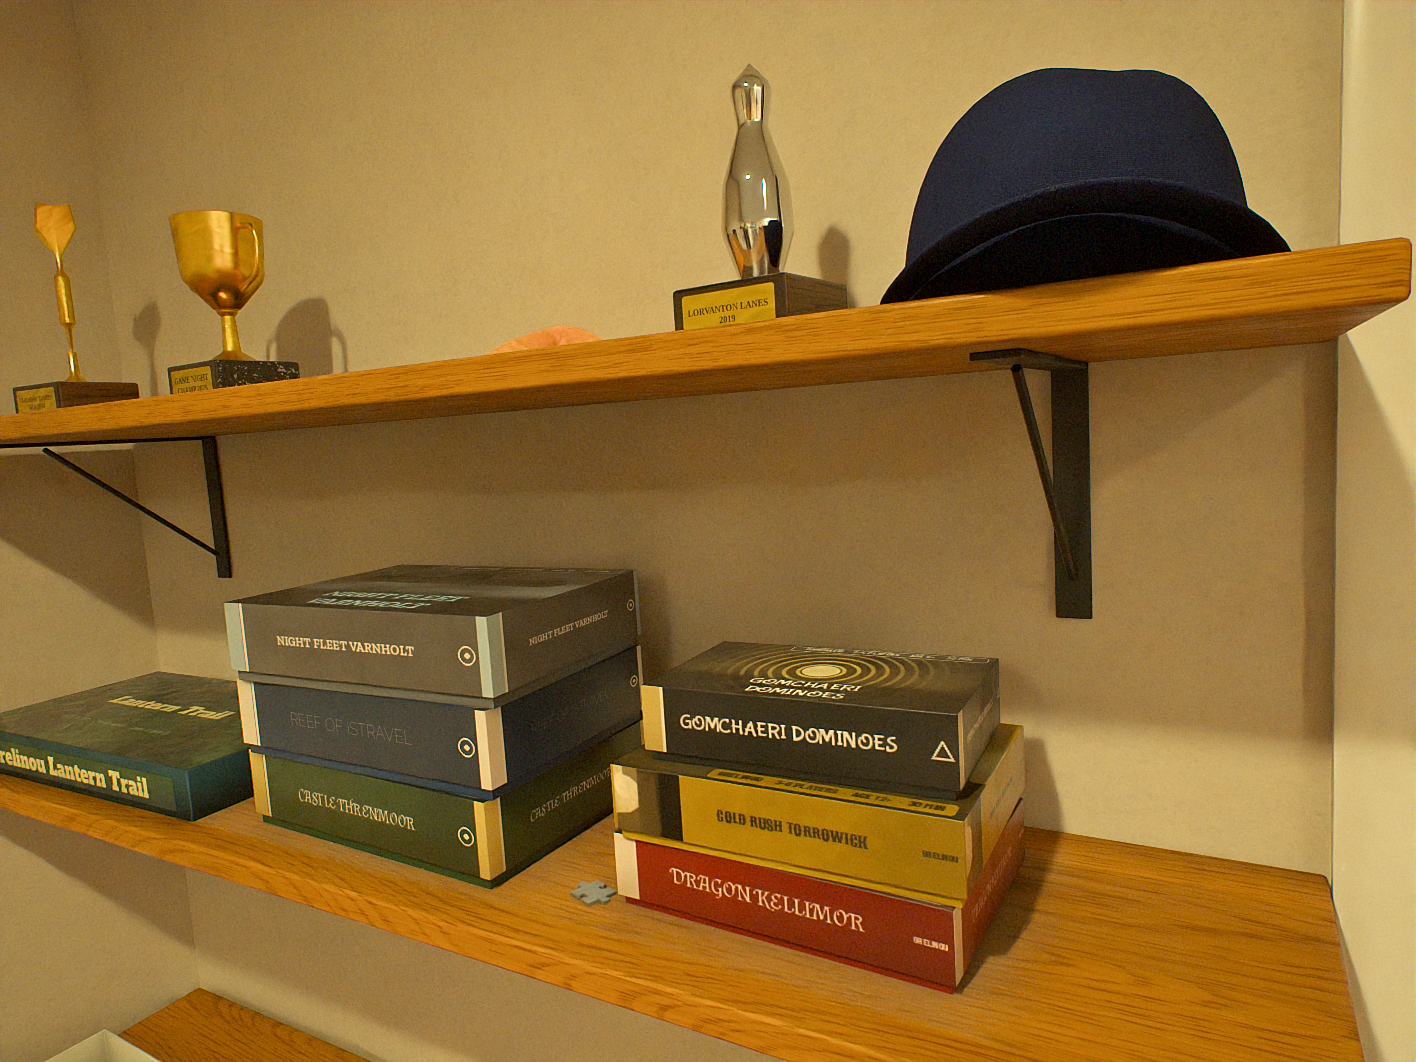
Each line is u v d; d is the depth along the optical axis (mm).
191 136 1081
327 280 995
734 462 771
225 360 836
